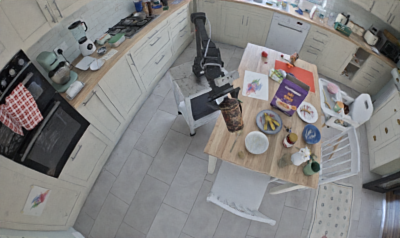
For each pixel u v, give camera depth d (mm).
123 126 1869
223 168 1215
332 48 1889
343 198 1342
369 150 1594
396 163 1062
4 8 355
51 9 695
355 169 756
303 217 1315
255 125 1071
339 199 1346
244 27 2316
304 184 842
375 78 1759
